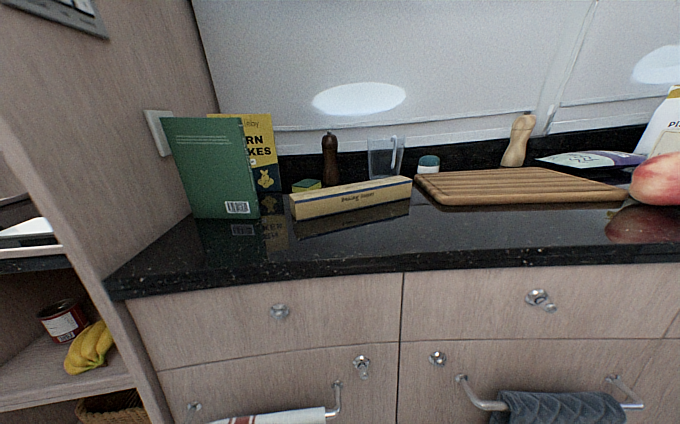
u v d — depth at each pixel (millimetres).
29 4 318
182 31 663
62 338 826
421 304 451
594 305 467
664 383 554
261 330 451
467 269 425
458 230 453
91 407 924
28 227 641
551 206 534
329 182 763
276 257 394
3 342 791
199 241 459
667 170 478
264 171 703
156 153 501
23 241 590
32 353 815
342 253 395
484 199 551
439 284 435
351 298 437
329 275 397
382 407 558
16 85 300
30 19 324
